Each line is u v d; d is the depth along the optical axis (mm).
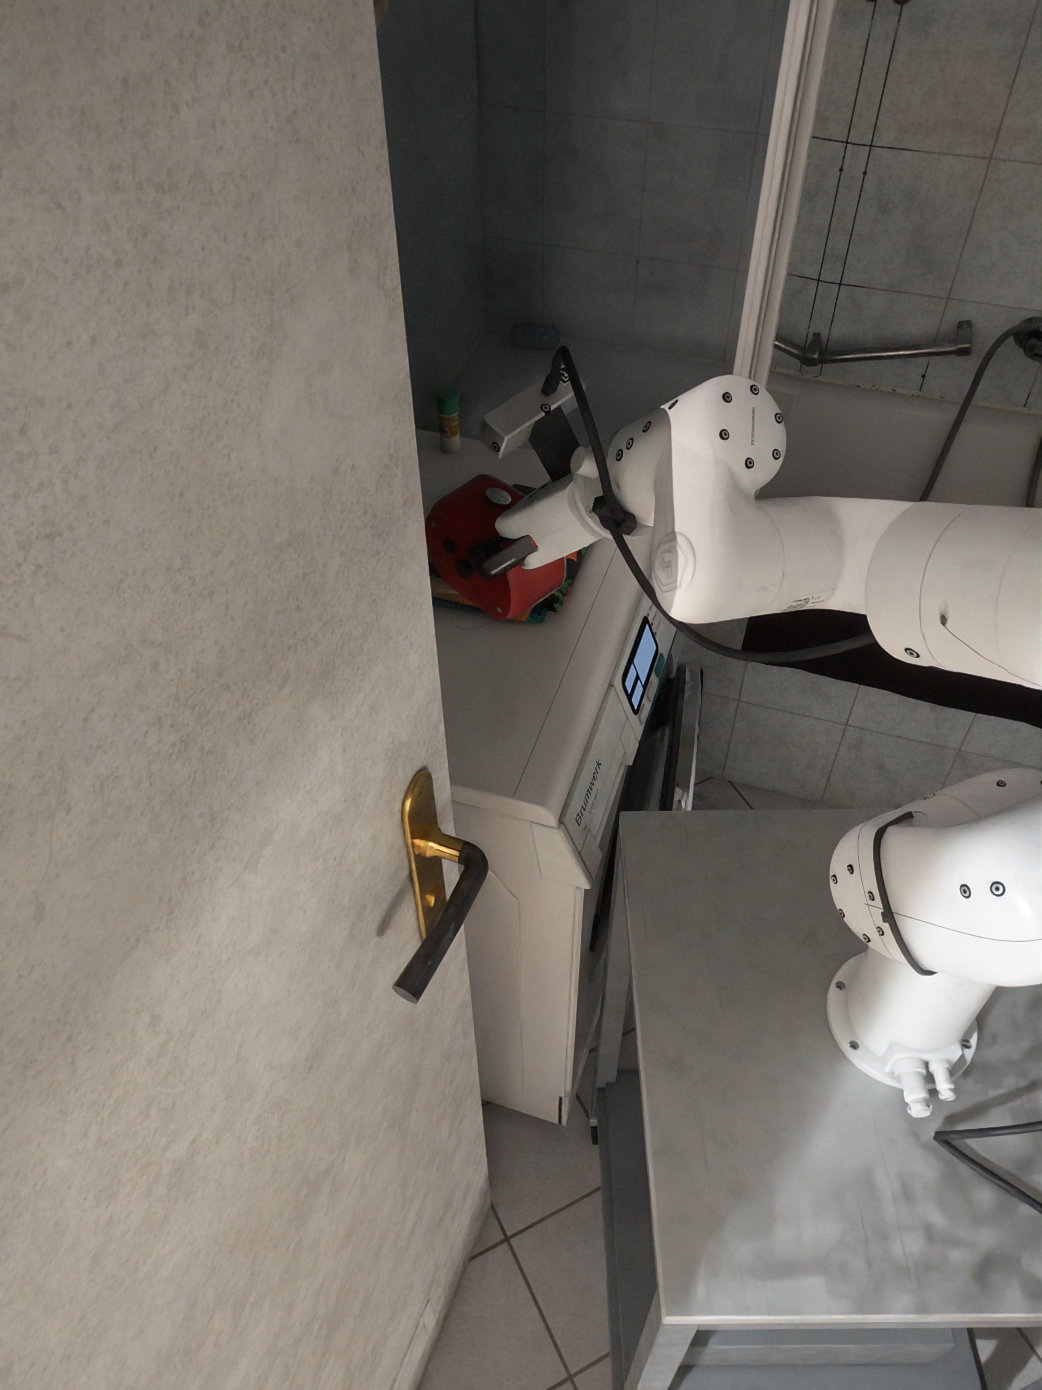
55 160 307
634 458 686
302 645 532
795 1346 1194
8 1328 452
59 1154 452
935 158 1814
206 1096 571
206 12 347
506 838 1118
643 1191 1404
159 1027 503
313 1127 747
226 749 490
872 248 1951
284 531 485
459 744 1114
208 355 398
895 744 1927
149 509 390
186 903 495
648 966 950
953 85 1730
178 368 384
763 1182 823
